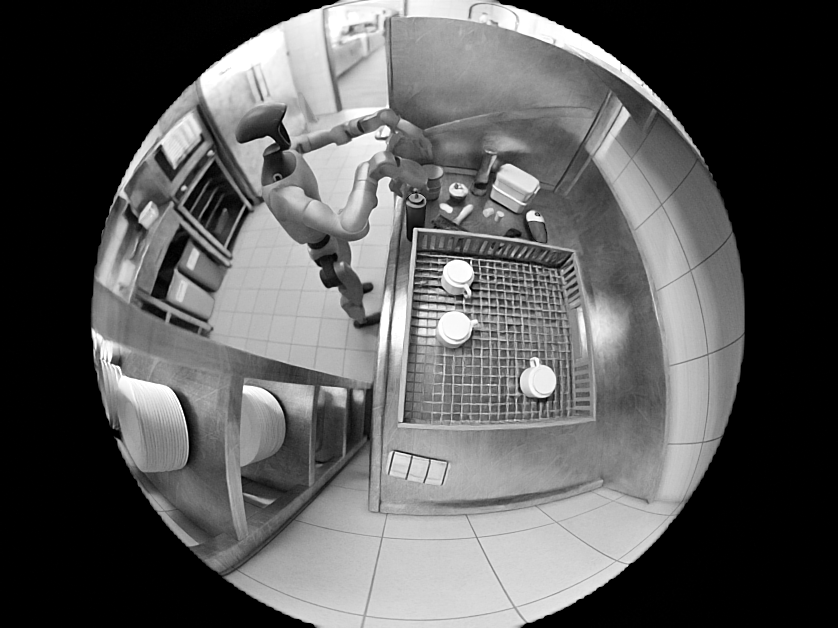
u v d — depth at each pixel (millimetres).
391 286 637
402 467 497
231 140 1116
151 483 153
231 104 895
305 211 457
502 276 668
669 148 234
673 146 212
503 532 357
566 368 593
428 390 576
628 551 118
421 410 553
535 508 446
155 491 141
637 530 170
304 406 542
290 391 551
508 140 638
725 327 170
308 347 1463
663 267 383
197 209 1296
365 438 1221
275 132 358
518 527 368
